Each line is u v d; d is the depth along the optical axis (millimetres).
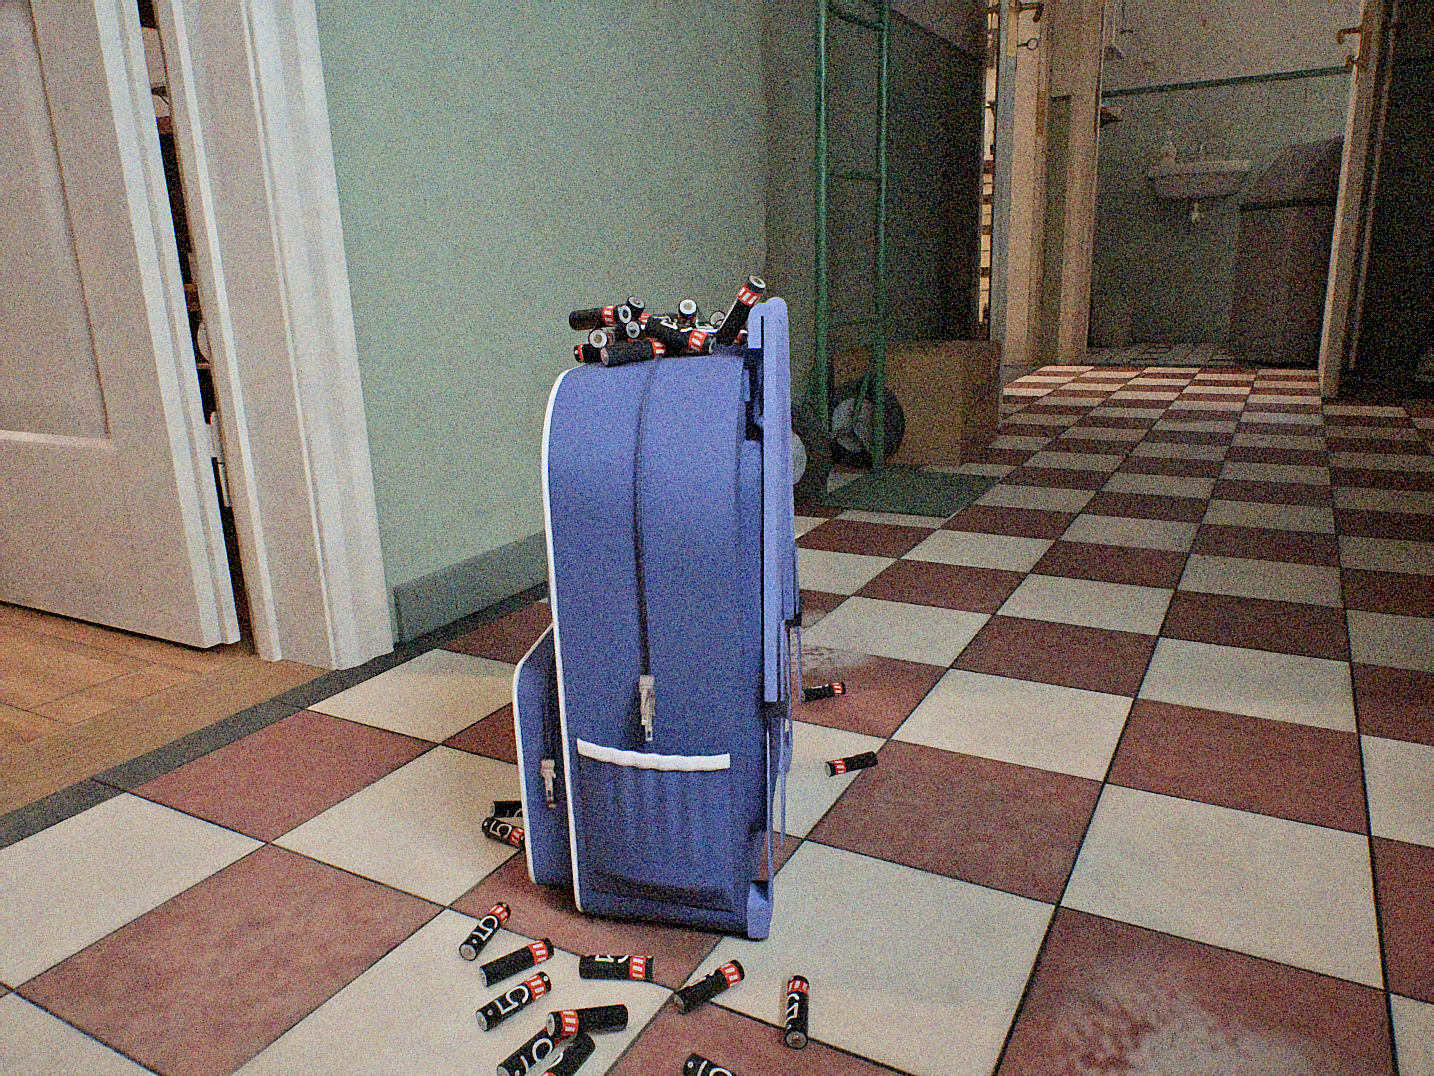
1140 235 5128
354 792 929
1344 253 2969
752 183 2018
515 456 1472
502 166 1391
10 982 689
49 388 1318
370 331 1220
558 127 1486
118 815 902
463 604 1384
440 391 1330
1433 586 1383
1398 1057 585
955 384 2241
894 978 663
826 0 1741
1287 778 896
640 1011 642
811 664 1186
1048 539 1678
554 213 1497
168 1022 647
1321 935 691
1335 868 765
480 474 1411
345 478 1189
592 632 665
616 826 682
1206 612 1314
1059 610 1339
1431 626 1240
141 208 1157
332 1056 613
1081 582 1450
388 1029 634
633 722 674
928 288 3037
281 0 1058
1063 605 1358
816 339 1892
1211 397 3222
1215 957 673
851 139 2428
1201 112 4874
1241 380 3610
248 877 801
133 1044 629
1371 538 1619
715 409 641
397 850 832
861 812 865
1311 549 1572
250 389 1168
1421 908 715
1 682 1218
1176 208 5022
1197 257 5028
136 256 1160
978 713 1045
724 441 630
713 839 669
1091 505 1893
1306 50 4620
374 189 1205
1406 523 1698
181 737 1053
